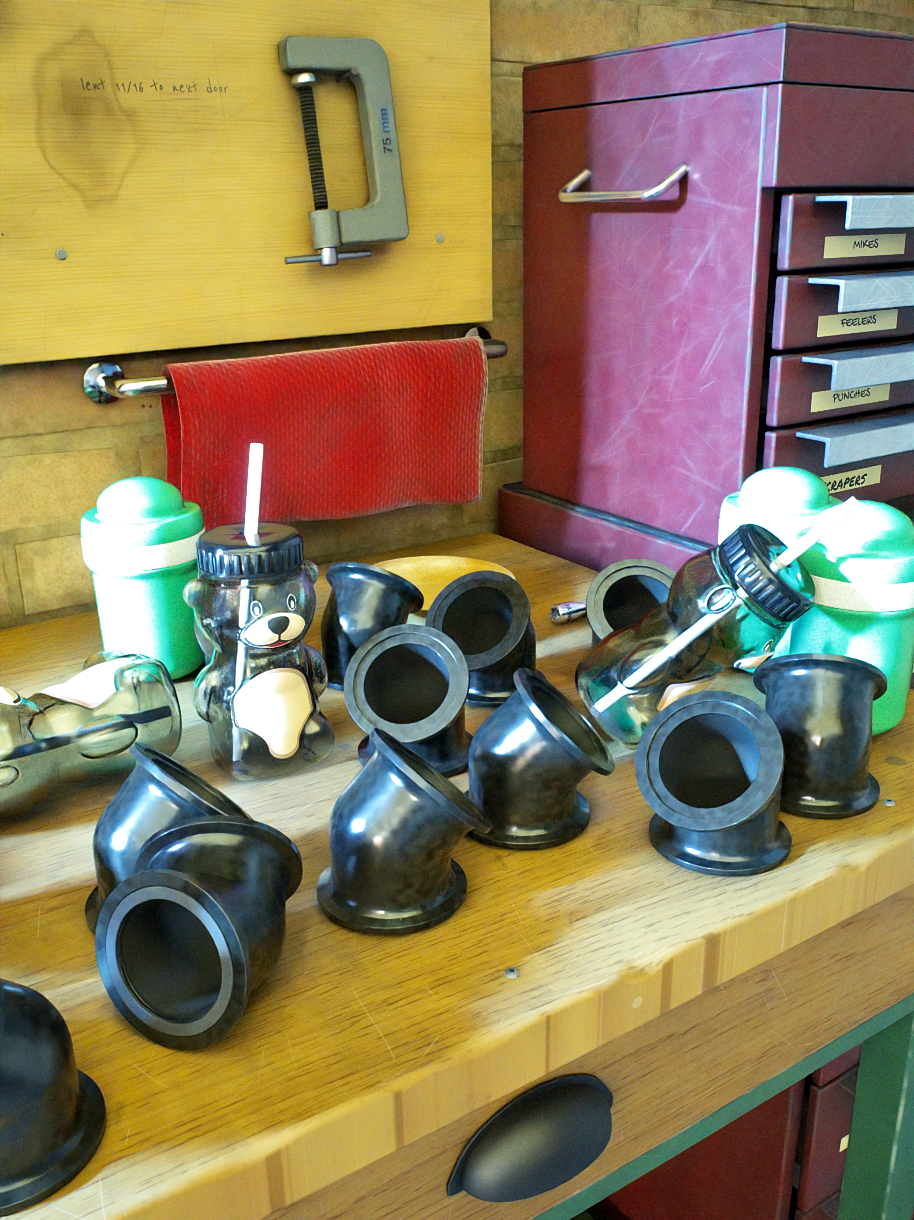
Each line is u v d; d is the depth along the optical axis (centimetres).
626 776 69.3
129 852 53.3
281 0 91.6
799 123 82.8
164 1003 48.5
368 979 51.6
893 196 85.6
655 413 98.7
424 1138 52.8
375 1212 52.4
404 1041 47.7
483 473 120.0
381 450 102.8
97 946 48.4
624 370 100.9
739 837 58.8
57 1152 41.1
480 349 107.3
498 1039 48.1
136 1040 48.0
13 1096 39.1
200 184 92.2
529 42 108.8
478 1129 54.7
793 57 80.7
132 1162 41.8
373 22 96.3
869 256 91.0
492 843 61.7
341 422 100.1
